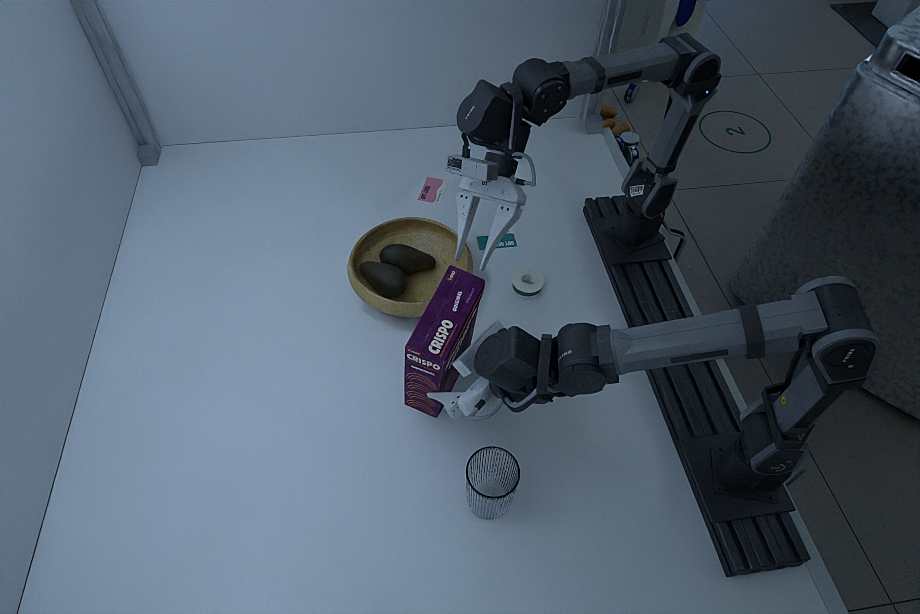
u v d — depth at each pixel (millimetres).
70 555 912
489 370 730
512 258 1309
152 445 1024
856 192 1605
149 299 1218
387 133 1573
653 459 1028
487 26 1400
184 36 1319
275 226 1354
